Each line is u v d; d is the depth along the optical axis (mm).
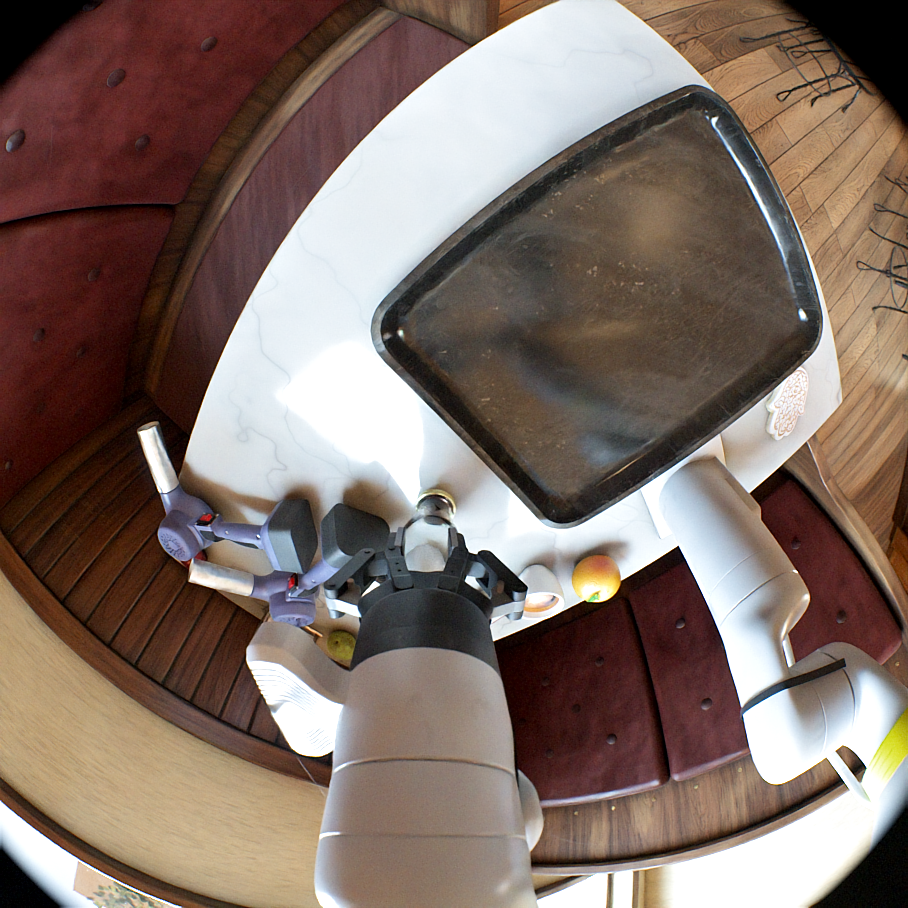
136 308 419
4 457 224
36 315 192
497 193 206
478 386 298
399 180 206
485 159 190
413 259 244
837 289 547
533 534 394
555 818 438
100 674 302
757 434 281
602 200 193
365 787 66
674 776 323
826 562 320
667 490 317
